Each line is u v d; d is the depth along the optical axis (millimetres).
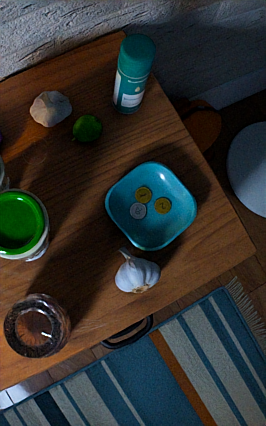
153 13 750
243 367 1431
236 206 1548
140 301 642
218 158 1577
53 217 655
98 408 1362
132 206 661
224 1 825
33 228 515
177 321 1445
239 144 1568
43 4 573
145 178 670
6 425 1319
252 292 1493
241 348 1444
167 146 693
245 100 1636
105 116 693
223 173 1567
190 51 997
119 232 659
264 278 1507
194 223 673
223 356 1434
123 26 746
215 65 1174
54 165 670
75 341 622
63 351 618
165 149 692
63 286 636
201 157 695
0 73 689
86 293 638
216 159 1575
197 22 865
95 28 708
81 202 663
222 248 669
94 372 1386
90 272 644
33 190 660
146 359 1410
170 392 1394
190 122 1163
